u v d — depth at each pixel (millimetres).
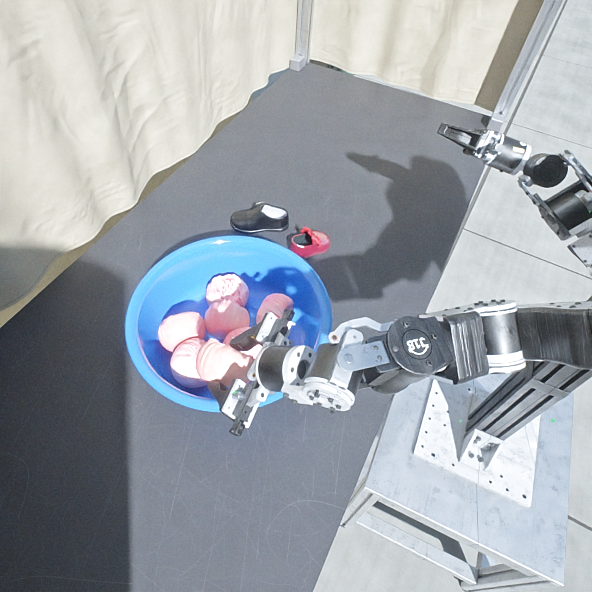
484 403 951
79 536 647
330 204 1116
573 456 1458
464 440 990
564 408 1067
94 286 929
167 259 831
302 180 1170
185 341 771
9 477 692
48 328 861
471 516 912
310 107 1391
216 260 892
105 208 1030
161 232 1033
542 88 2962
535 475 967
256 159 1217
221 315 795
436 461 968
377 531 1179
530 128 2661
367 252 1019
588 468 1436
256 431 753
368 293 946
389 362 450
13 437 731
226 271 917
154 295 819
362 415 779
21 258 861
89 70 813
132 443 733
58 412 760
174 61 1011
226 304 808
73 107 834
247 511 677
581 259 728
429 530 1307
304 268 833
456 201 1141
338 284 958
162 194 1114
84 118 861
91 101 848
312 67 1551
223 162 1203
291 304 831
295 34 1487
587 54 3301
